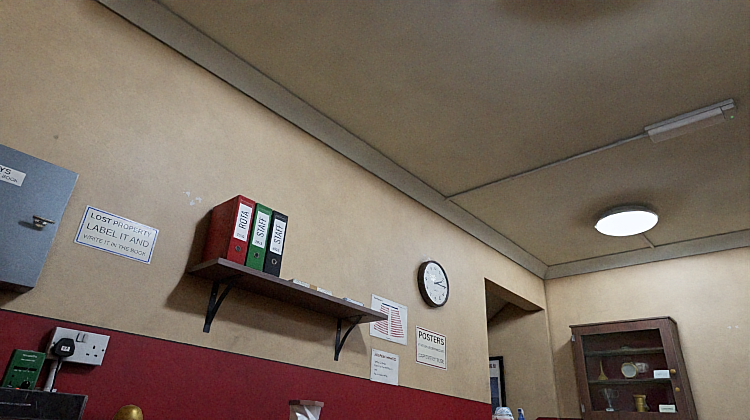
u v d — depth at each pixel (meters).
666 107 2.222
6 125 1.435
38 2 1.600
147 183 1.711
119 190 1.630
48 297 1.399
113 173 1.631
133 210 1.648
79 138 1.579
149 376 1.547
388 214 2.746
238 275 1.712
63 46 1.621
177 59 1.945
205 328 1.727
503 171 2.799
